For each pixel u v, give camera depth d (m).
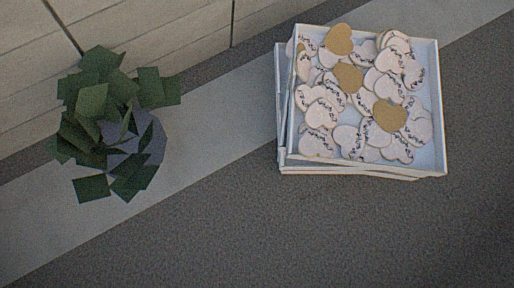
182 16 1.243
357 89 1.298
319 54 1.360
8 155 1.459
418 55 1.379
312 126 1.248
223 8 1.323
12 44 0.963
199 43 1.454
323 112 1.259
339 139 1.258
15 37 0.948
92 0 0.971
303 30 1.393
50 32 1.004
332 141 1.244
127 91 1.166
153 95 1.138
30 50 1.016
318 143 1.220
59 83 1.195
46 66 1.108
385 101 1.295
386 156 1.242
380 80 1.311
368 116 1.291
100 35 1.110
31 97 1.205
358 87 1.301
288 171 1.414
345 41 1.349
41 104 1.268
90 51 1.145
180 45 1.394
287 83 1.364
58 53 1.085
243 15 1.438
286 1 1.516
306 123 1.249
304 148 1.207
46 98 1.252
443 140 1.224
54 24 0.977
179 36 1.336
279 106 1.392
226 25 1.439
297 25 1.354
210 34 1.438
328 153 1.200
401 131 1.270
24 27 0.934
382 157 1.256
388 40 1.317
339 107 1.277
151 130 1.149
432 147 1.269
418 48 1.388
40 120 1.354
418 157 1.257
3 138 1.333
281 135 1.280
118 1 1.023
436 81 1.297
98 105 1.043
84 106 0.994
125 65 1.322
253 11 1.450
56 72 1.157
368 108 1.288
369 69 1.327
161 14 1.171
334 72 1.319
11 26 0.910
